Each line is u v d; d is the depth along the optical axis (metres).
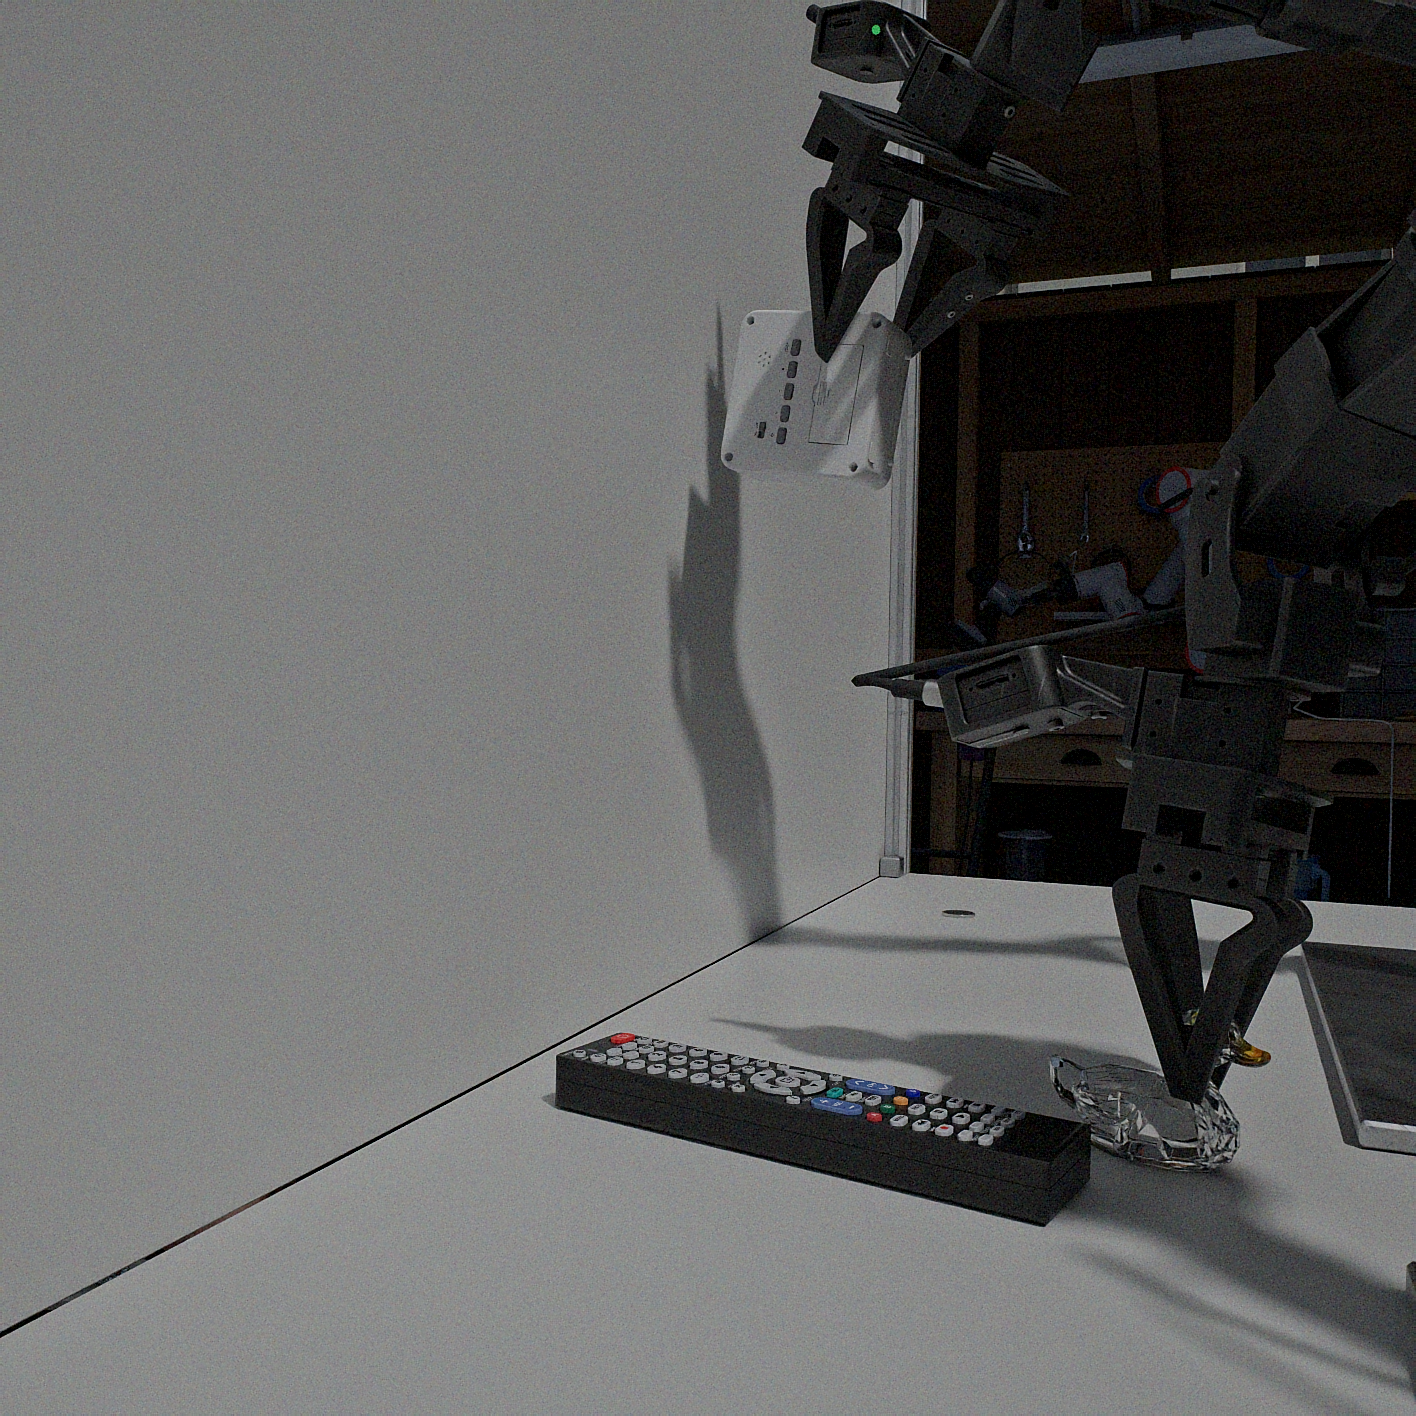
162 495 0.373
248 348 0.404
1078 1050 0.611
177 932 0.382
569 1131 0.487
